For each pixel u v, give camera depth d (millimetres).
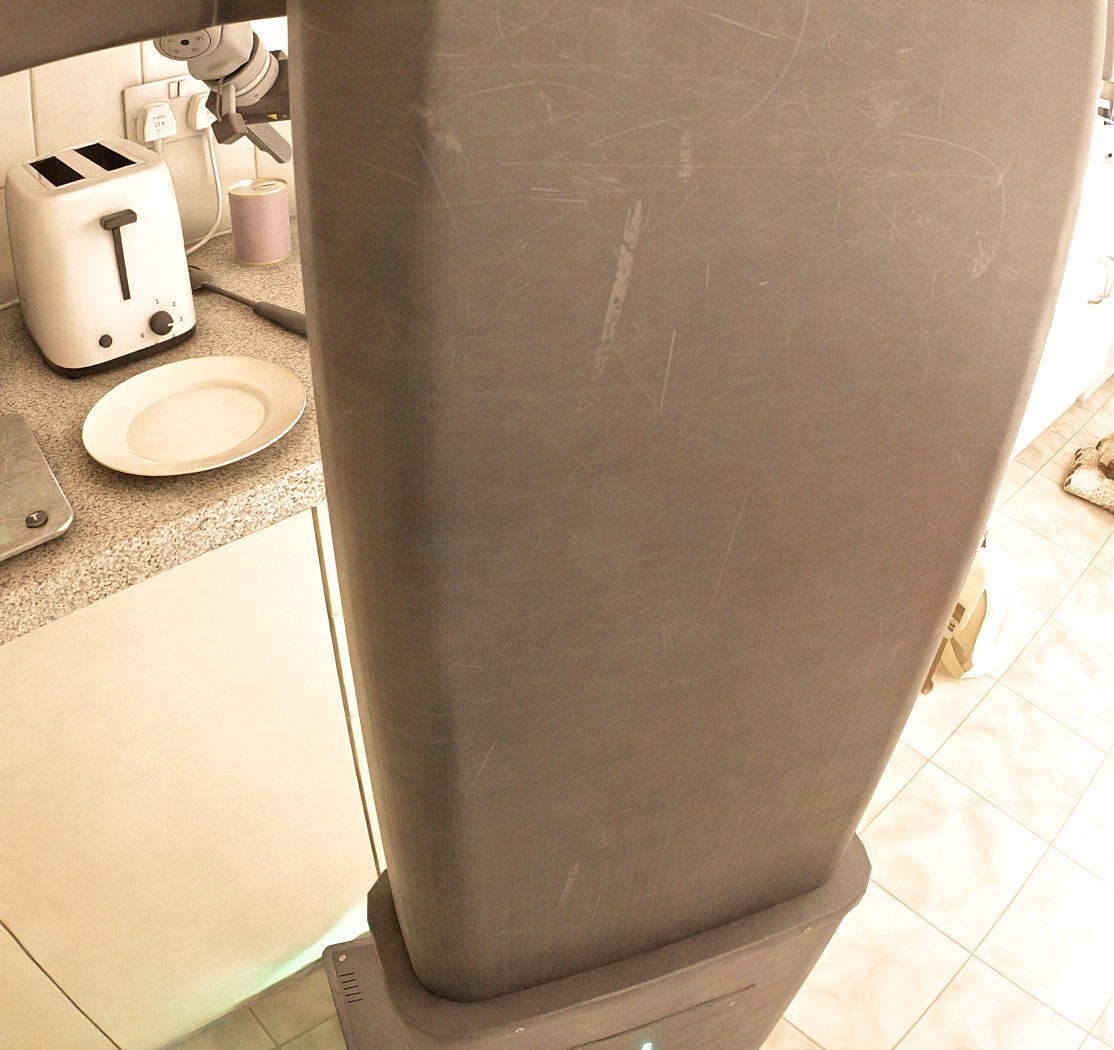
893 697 336
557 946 362
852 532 267
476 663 243
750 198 190
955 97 191
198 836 843
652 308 198
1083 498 2355
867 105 185
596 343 198
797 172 190
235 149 1108
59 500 627
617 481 223
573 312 192
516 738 267
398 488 207
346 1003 969
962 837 1455
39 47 181
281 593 778
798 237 200
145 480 683
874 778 373
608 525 231
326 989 1208
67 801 706
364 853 1057
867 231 205
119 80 946
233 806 859
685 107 173
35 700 642
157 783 774
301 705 861
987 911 1322
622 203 181
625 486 225
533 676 254
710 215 189
